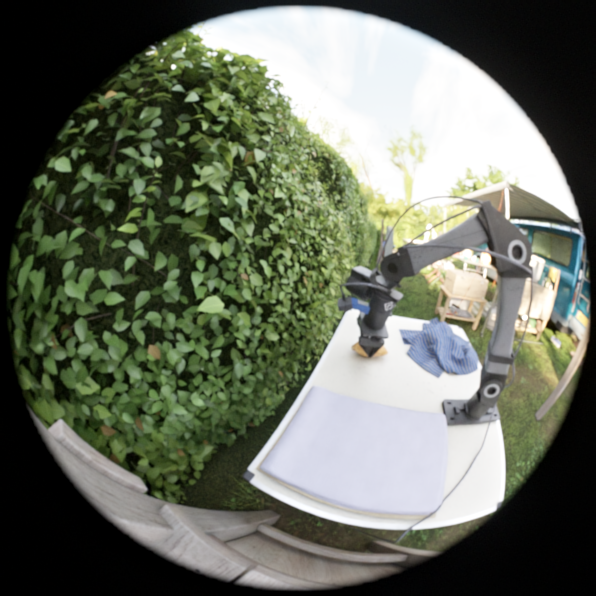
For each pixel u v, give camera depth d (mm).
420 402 299
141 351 325
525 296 844
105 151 112
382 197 9452
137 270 330
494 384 154
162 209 351
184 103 211
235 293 469
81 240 170
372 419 276
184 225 319
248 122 343
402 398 324
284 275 677
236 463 617
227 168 367
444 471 122
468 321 1619
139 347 349
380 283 354
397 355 466
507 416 388
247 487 467
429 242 239
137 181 202
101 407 173
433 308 2063
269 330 661
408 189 12237
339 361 475
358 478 169
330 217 941
